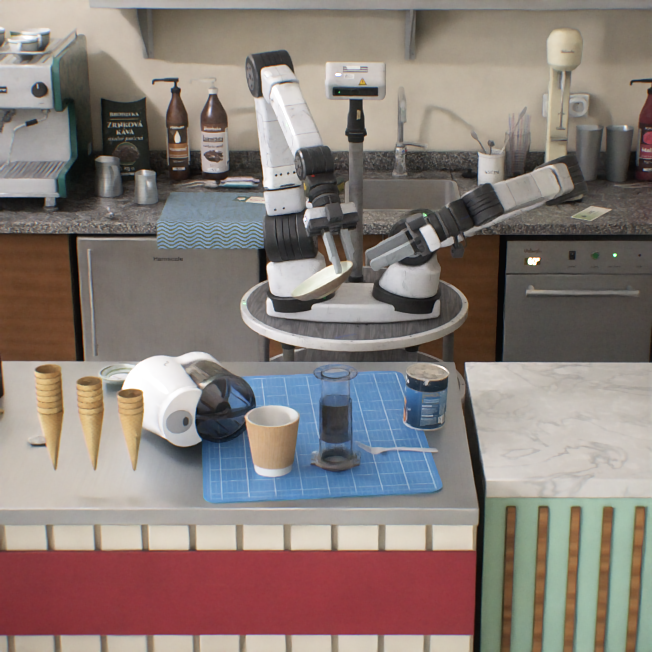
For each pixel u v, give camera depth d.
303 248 3.608
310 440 3.002
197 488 2.806
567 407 3.168
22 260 4.532
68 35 4.668
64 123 4.660
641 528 2.883
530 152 5.026
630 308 4.597
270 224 3.611
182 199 4.681
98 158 4.729
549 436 3.030
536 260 4.542
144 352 4.622
